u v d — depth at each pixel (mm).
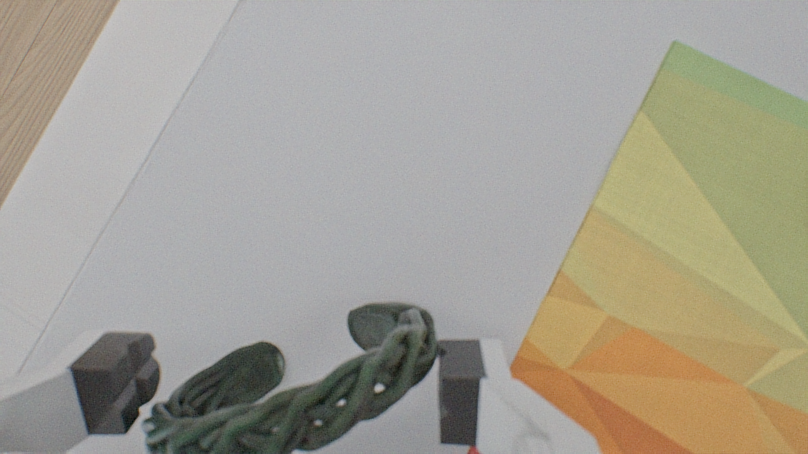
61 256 150
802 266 139
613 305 142
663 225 139
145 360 119
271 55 140
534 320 144
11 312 152
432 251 144
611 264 141
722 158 137
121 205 146
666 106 136
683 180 138
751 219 138
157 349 148
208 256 146
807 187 137
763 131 136
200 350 148
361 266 145
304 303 146
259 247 145
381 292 145
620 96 139
